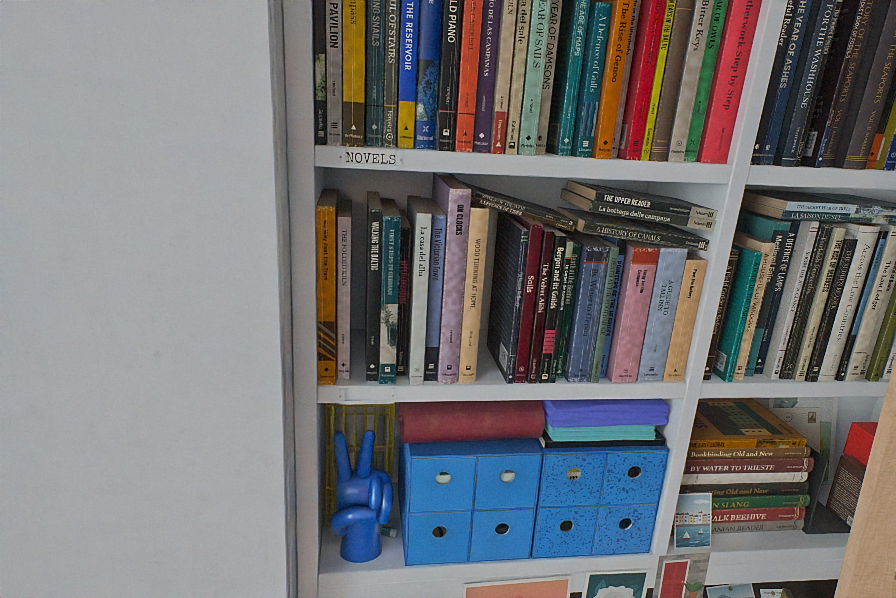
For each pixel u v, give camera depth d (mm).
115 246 613
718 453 978
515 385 837
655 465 923
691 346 867
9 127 562
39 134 568
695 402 888
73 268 612
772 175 789
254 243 640
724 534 1035
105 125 576
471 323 805
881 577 765
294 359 776
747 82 753
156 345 654
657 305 837
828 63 783
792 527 1052
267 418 708
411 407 863
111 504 703
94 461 682
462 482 883
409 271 837
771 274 863
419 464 862
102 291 624
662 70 731
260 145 610
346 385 804
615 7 703
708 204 830
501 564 935
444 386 822
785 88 775
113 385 658
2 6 532
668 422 928
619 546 964
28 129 565
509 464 884
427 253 760
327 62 672
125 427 676
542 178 970
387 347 799
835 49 772
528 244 781
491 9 690
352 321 1003
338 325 797
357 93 687
